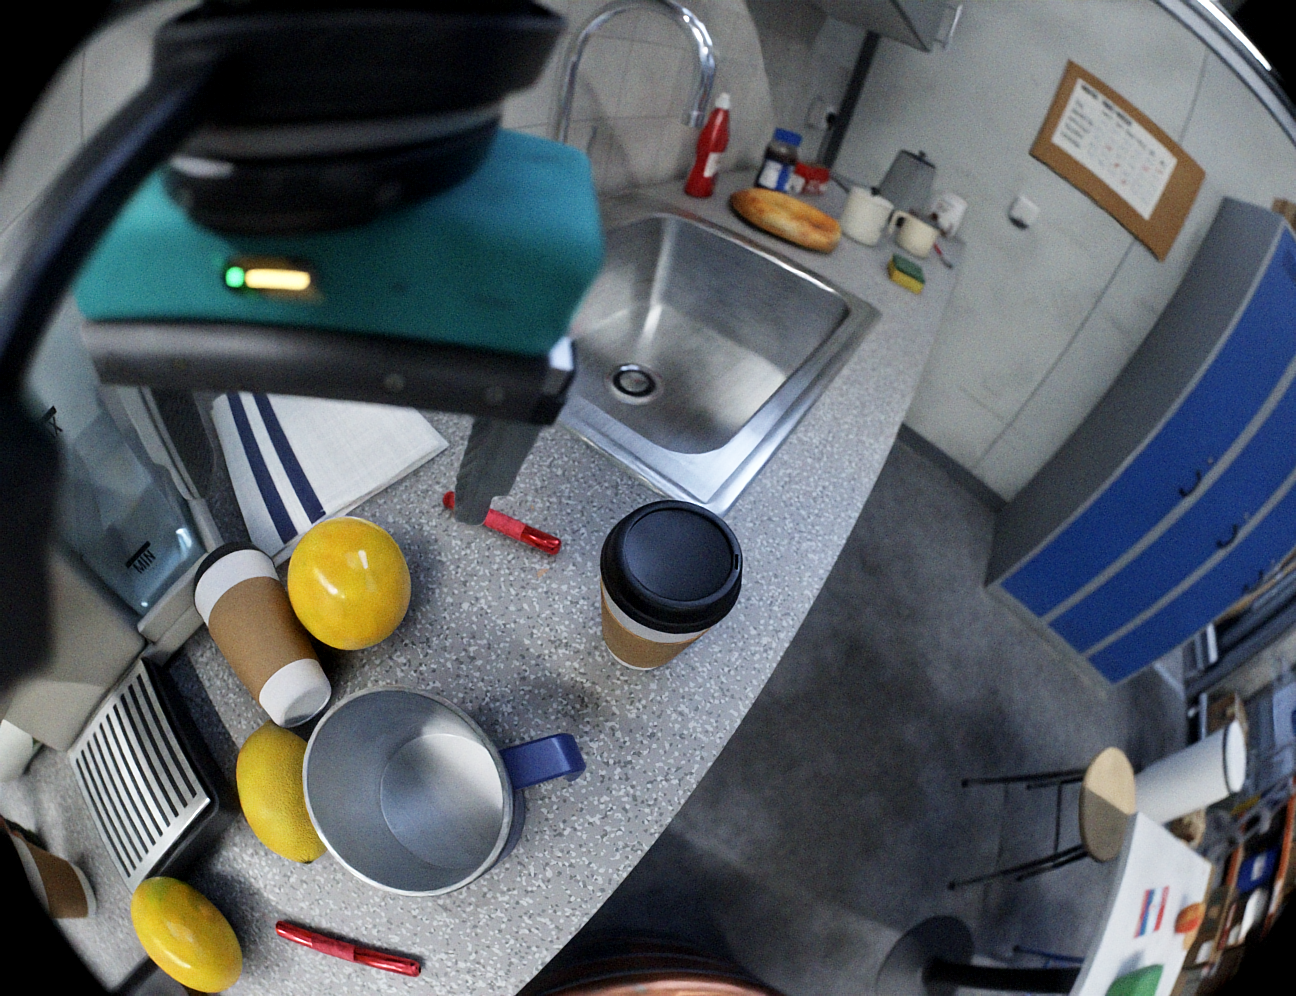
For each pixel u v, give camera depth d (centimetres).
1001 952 72.9
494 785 22.4
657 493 37.4
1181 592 97.4
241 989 7.8
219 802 14.3
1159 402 86.7
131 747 12.6
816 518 39.3
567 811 22.9
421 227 5.8
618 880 20.9
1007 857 95.6
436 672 26.0
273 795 14.5
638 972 47.2
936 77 99.3
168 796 12.4
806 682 126.1
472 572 30.5
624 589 20.8
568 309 7.9
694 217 74.5
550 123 54.8
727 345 81.8
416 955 15.1
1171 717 134.6
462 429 37.4
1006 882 89.8
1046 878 89.0
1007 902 85.0
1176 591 98.8
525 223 6.5
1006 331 143.2
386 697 16.7
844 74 110.1
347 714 15.8
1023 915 80.9
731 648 31.1
